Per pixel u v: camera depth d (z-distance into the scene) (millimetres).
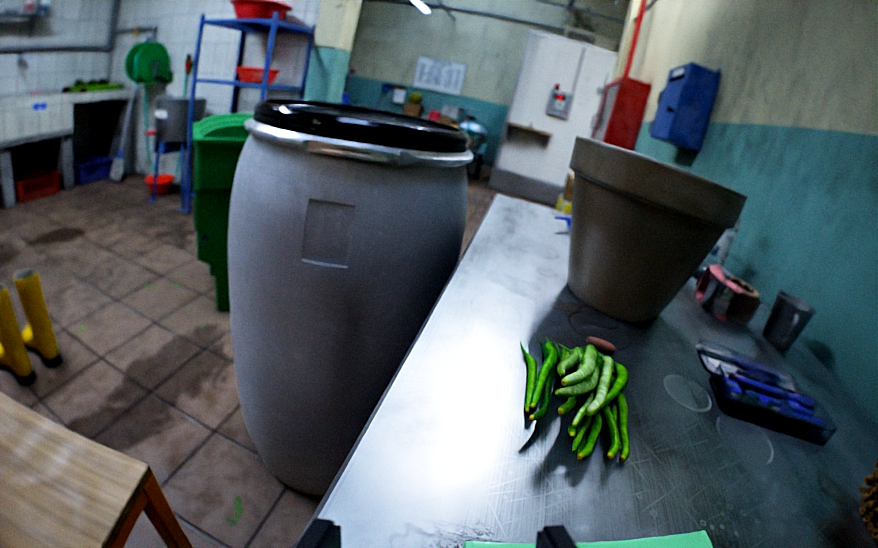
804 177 671
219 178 1294
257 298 633
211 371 1235
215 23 2000
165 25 2401
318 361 661
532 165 5166
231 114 1532
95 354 1095
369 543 173
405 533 183
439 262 693
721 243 803
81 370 1004
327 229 570
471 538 187
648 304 460
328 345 648
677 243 401
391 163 573
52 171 2229
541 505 215
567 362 306
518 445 262
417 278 663
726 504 221
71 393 906
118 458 294
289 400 707
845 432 313
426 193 615
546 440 271
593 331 445
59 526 200
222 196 1357
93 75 2527
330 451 774
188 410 1049
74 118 2506
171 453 889
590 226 463
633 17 2946
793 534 187
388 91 7366
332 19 2128
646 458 264
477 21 6520
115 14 2414
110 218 2080
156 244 1937
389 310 656
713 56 1262
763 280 781
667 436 291
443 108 6913
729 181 1049
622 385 305
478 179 5807
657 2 2227
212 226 1384
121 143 2638
